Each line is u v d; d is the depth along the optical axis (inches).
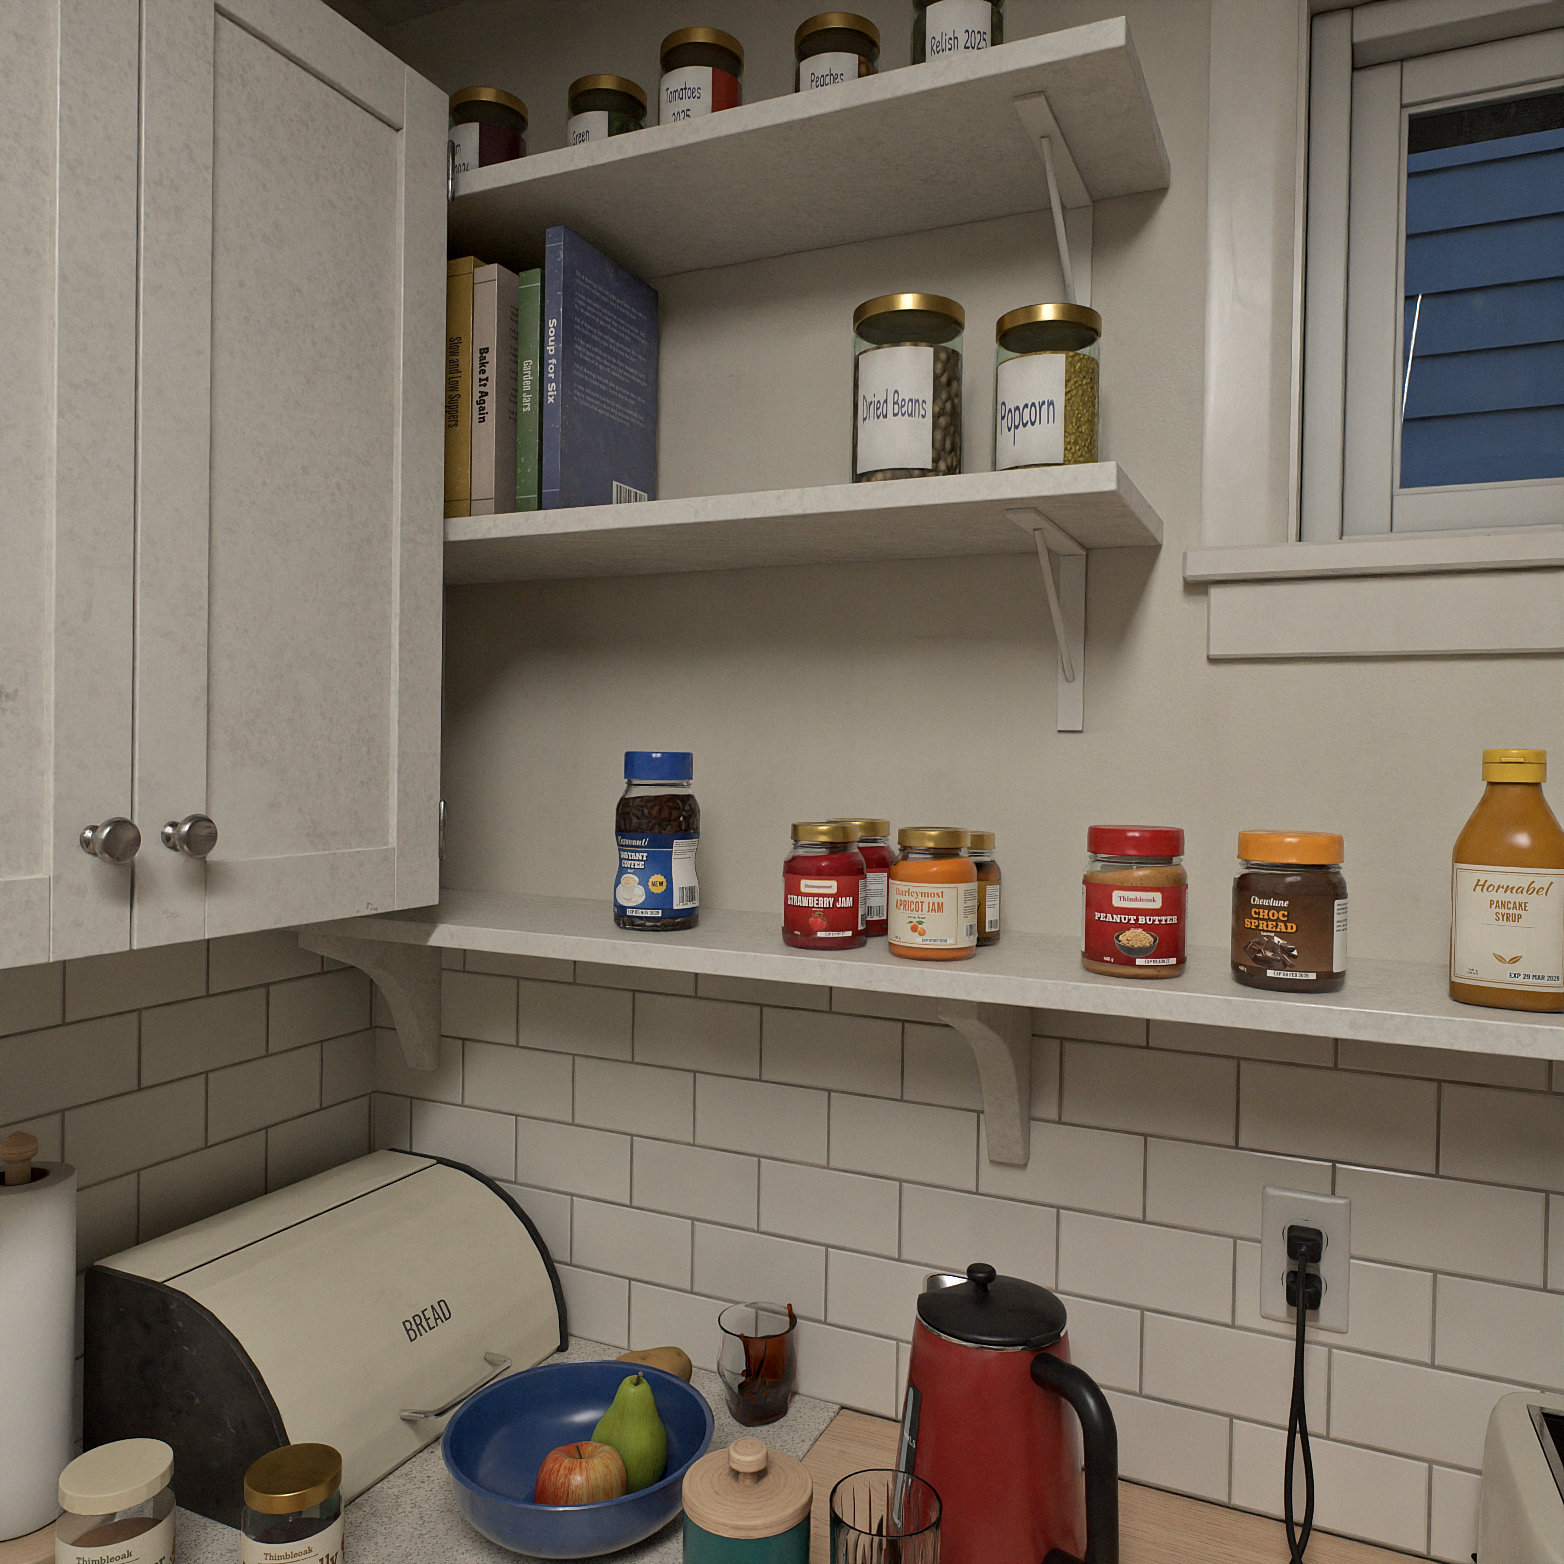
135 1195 46.75
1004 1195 45.33
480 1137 55.60
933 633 46.72
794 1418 47.16
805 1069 48.73
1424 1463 39.51
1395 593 39.54
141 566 32.82
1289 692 41.40
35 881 30.35
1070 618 44.28
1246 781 42.00
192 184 34.01
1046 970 37.01
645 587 52.14
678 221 46.26
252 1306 41.89
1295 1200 40.90
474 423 45.99
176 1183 48.39
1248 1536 40.40
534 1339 50.43
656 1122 51.66
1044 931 44.97
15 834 30.18
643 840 43.60
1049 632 44.84
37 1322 38.57
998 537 42.08
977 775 46.01
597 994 52.88
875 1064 47.46
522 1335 49.79
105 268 31.71
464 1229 50.43
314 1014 54.68
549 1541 36.80
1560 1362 37.91
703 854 51.00
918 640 46.98
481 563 49.75
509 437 46.36
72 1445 40.07
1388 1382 39.94
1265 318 41.05
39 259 30.44
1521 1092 38.32
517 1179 54.73
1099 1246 43.86
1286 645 40.93
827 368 48.53
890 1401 47.26
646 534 42.60
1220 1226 42.12
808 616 48.93
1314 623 40.56
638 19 52.16
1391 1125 39.87
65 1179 39.45
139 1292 41.74
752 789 50.02
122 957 46.06
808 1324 48.72
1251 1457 41.73
